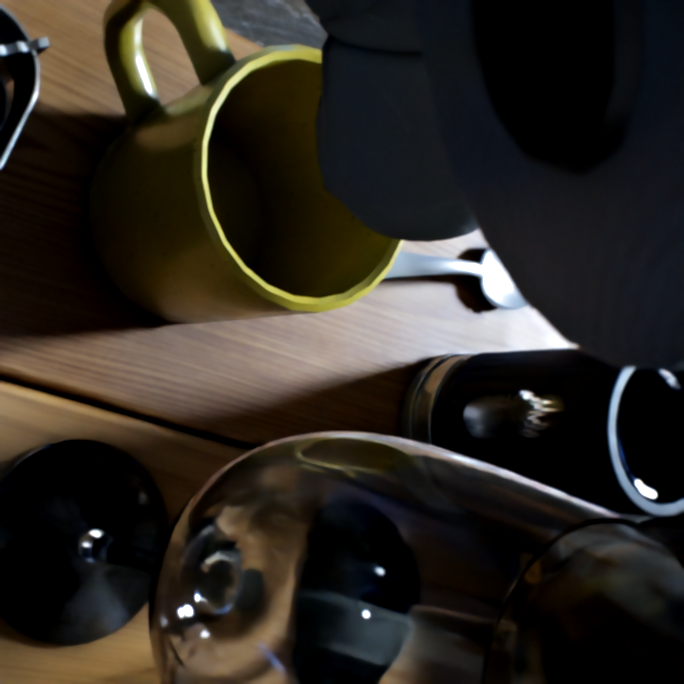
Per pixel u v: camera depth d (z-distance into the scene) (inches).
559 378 14.90
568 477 14.69
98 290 14.72
